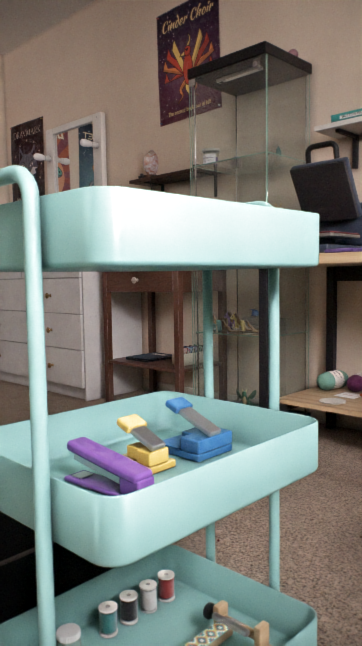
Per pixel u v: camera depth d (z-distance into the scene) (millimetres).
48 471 590
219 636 808
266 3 2643
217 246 628
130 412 996
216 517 650
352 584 1237
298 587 1229
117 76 3416
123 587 1004
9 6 3570
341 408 2036
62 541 594
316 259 784
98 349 3172
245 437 929
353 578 1262
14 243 619
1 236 638
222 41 2840
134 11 3271
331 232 1986
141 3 3226
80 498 565
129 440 980
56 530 601
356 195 2096
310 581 1252
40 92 4004
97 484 751
